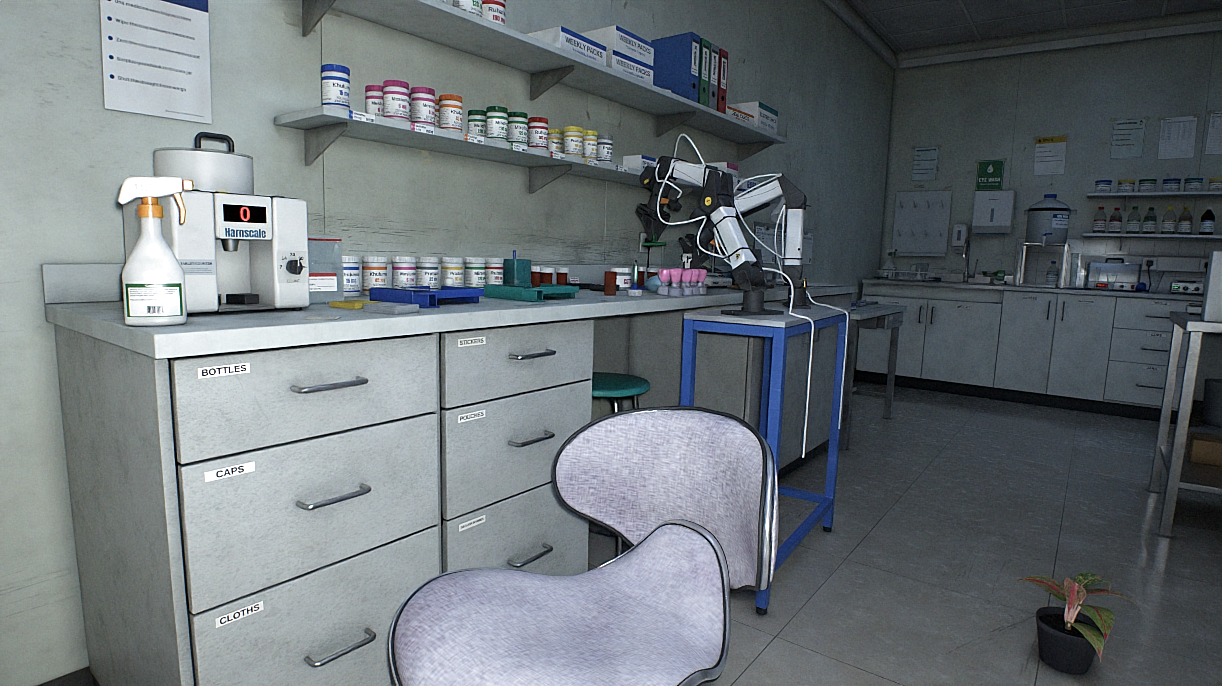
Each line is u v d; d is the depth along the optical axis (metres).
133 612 1.102
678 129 3.027
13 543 1.255
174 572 0.960
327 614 1.153
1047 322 4.660
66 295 1.278
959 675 1.602
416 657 0.911
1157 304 4.258
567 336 1.601
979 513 2.670
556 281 2.449
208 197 1.098
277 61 1.570
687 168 2.090
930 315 5.144
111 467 1.097
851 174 5.061
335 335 1.089
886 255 5.907
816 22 4.208
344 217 1.757
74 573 1.343
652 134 2.865
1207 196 4.478
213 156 1.175
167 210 1.066
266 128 1.568
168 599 0.975
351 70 1.726
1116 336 4.414
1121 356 4.406
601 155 2.289
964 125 5.420
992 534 2.462
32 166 1.221
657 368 2.730
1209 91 4.439
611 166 2.274
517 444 1.460
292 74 1.603
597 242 2.638
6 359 1.221
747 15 3.449
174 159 1.155
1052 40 4.982
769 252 3.961
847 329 2.220
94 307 1.213
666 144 2.961
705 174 2.028
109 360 1.046
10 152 1.193
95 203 1.310
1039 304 4.681
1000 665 1.644
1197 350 2.354
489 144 1.826
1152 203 4.702
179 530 0.960
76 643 1.356
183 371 0.928
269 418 1.036
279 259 1.207
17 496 1.254
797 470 3.176
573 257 2.530
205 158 1.167
